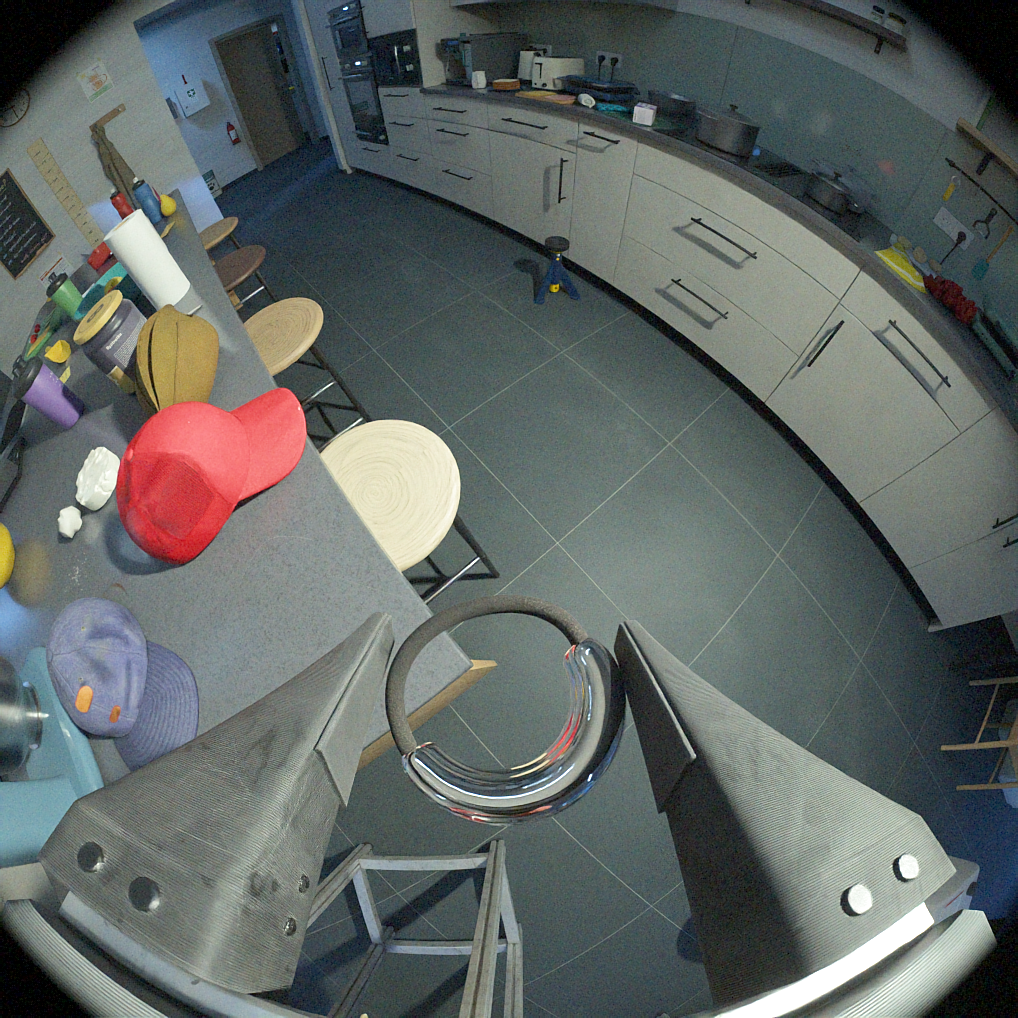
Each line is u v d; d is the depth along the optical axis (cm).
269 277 201.7
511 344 165.4
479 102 124.4
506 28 111.8
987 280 52.3
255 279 203.1
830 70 45.3
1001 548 64.9
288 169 299.3
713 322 136.0
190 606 35.6
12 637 32.4
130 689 27.8
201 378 42.5
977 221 40.5
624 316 171.6
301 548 37.8
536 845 97.2
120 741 27.6
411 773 7.2
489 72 122.0
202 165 257.8
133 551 38.1
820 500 135.3
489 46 106.6
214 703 31.8
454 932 84.0
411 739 7.8
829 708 105.6
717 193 92.7
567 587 127.4
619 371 158.7
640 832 96.9
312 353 154.2
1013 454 51.4
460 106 133.0
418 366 162.6
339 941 79.6
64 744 24.5
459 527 83.5
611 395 154.1
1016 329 43.6
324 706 5.8
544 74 107.3
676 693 6.5
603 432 147.8
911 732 95.3
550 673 117.8
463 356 163.6
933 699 98.4
